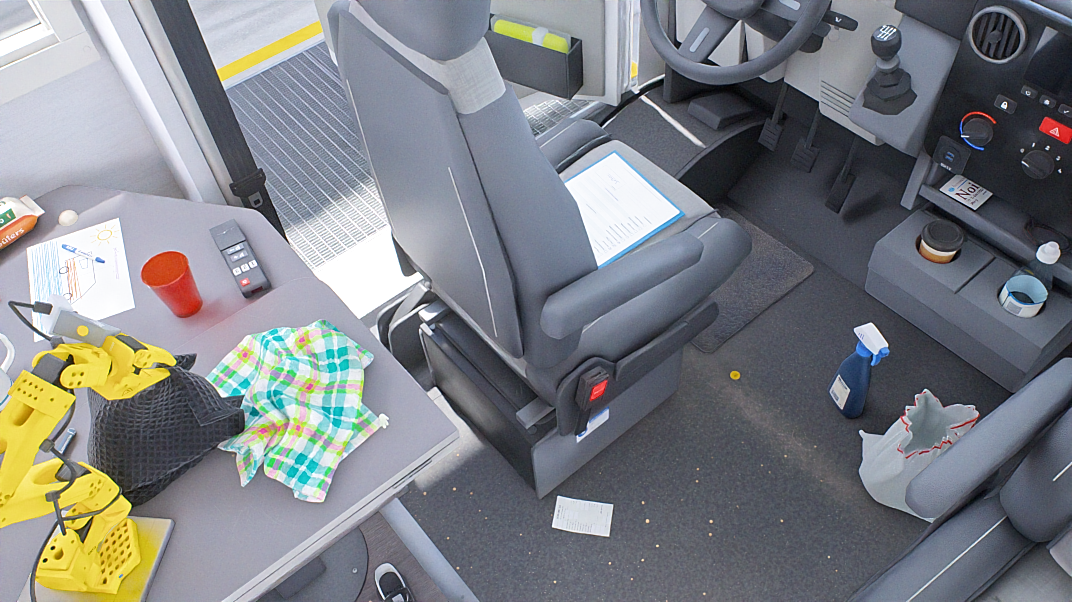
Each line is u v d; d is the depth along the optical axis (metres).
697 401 1.999
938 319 1.703
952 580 1.224
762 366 2.046
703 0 1.574
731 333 2.102
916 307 1.735
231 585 1.026
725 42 1.974
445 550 1.817
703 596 1.724
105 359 0.944
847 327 2.099
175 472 1.114
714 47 1.585
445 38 1.050
